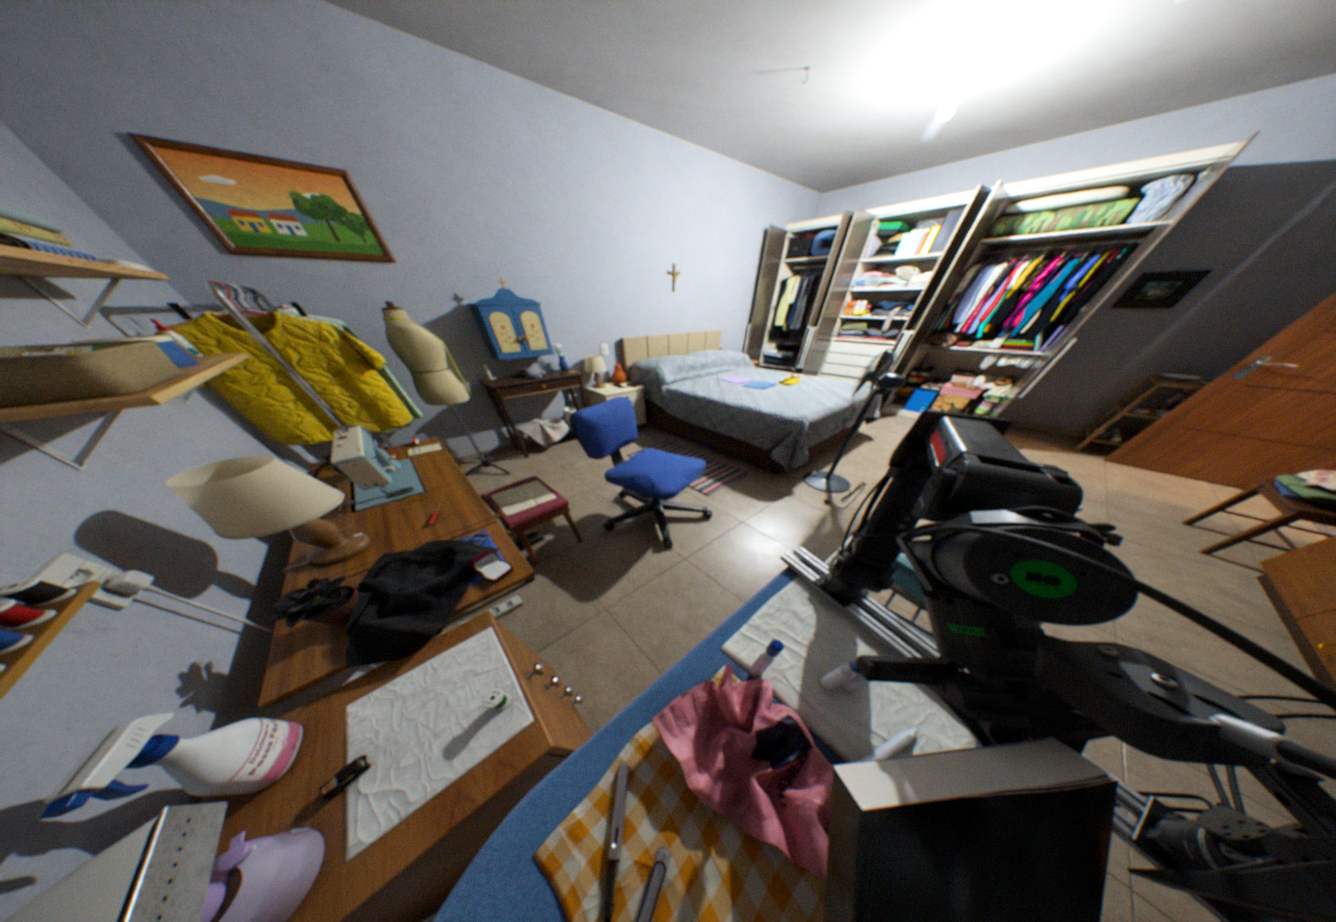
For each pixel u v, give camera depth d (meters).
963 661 0.198
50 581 0.427
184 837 0.268
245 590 0.710
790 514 1.906
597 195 2.116
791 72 1.598
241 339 1.031
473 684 0.543
